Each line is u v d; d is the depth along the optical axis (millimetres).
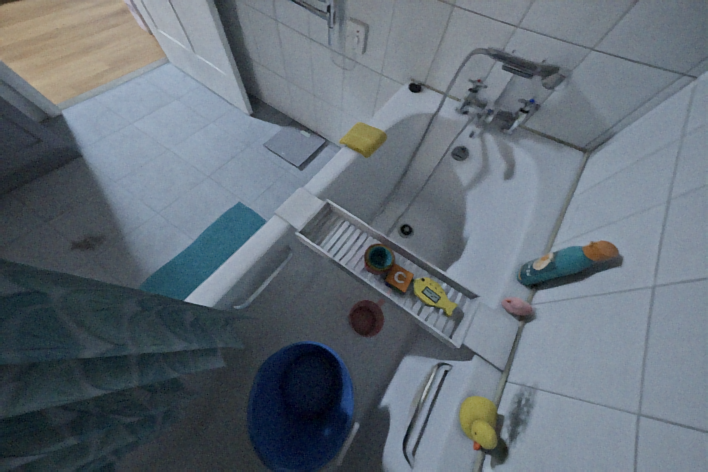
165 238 1187
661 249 406
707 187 412
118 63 1727
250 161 1430
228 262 591
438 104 899
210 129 1523
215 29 1192
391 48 924
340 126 1382
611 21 618
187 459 707
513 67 765
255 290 631
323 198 728
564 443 355
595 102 726
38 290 218
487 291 649
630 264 433
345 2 912
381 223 1128
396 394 735
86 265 1113
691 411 276
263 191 1340
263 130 1548
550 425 384
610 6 604
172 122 1527
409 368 763
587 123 767
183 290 1076
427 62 886
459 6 741
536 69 690
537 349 486
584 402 363
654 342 337
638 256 431
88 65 1695
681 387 292
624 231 488
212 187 1333
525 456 391
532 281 573
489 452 450
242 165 1413
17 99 1360
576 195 713
